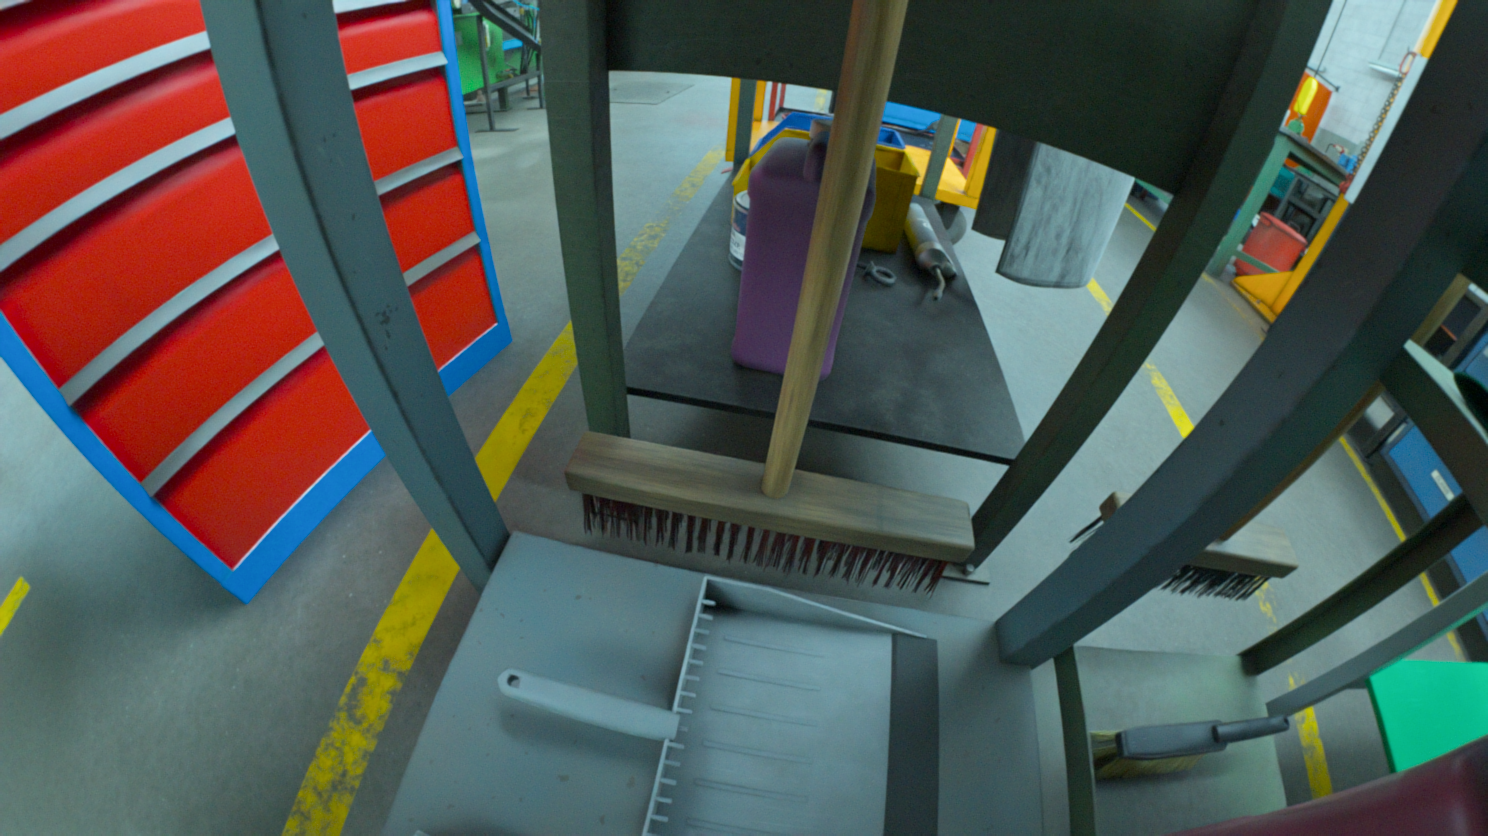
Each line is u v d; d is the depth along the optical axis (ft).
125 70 0.647
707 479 1.536
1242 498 0.674
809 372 1.131
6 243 0.524
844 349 2.231
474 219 2.426
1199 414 3.375
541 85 8.078
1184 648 1.967
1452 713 0.847
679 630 1.346
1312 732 1.556
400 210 1.973
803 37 0.952
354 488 2.265
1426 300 0.313
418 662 1.746
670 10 0.942
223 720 1.393
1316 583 2.237
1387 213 0.318
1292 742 1.544
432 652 1.783
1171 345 4.146
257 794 1.250
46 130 0.521
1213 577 1.448
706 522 1.625
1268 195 10.579
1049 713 1.423
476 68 6.937
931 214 3.666
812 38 0.950
